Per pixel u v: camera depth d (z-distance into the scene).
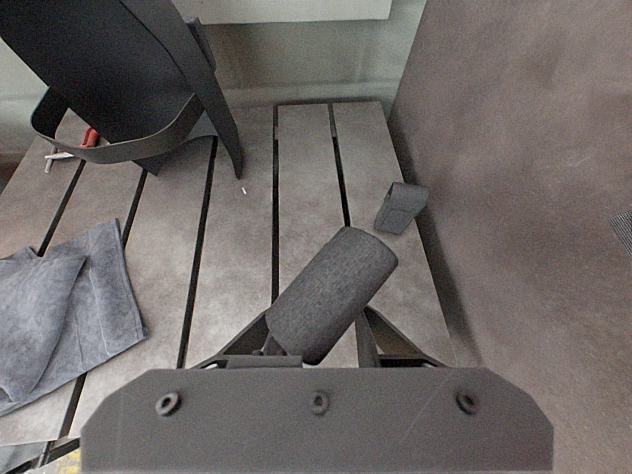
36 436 0.276
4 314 0.298
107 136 0.353
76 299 0.327
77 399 0.301
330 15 0.404
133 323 0.322
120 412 0.051
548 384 0.244
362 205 0.422
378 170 0.458
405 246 0.388
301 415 0.051
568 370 0.223
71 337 0.311
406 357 0.094
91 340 0.308
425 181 0.469
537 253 0.245
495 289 0.306
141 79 0.373
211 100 0.304
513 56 0.255
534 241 0.247
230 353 0.100
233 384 0.056
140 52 0.347
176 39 0.244
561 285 0.223
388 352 0.116
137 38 0.332
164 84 0.395
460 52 0.338
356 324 0.126
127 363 0.310
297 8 0.392
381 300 0.350
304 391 0.055
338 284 0.072
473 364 0.363
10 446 0.532
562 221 0.218
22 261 0.358
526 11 0.236
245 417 0.050
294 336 0.067
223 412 0.051
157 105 0.413
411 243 0.391
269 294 0.351
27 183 0.433
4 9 0.222
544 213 0.234
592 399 0.204
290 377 0.058
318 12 0.399
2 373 0.266
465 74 0.331
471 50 0.316
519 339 0.275
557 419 0.237
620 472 0.189
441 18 0.376
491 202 0.302
